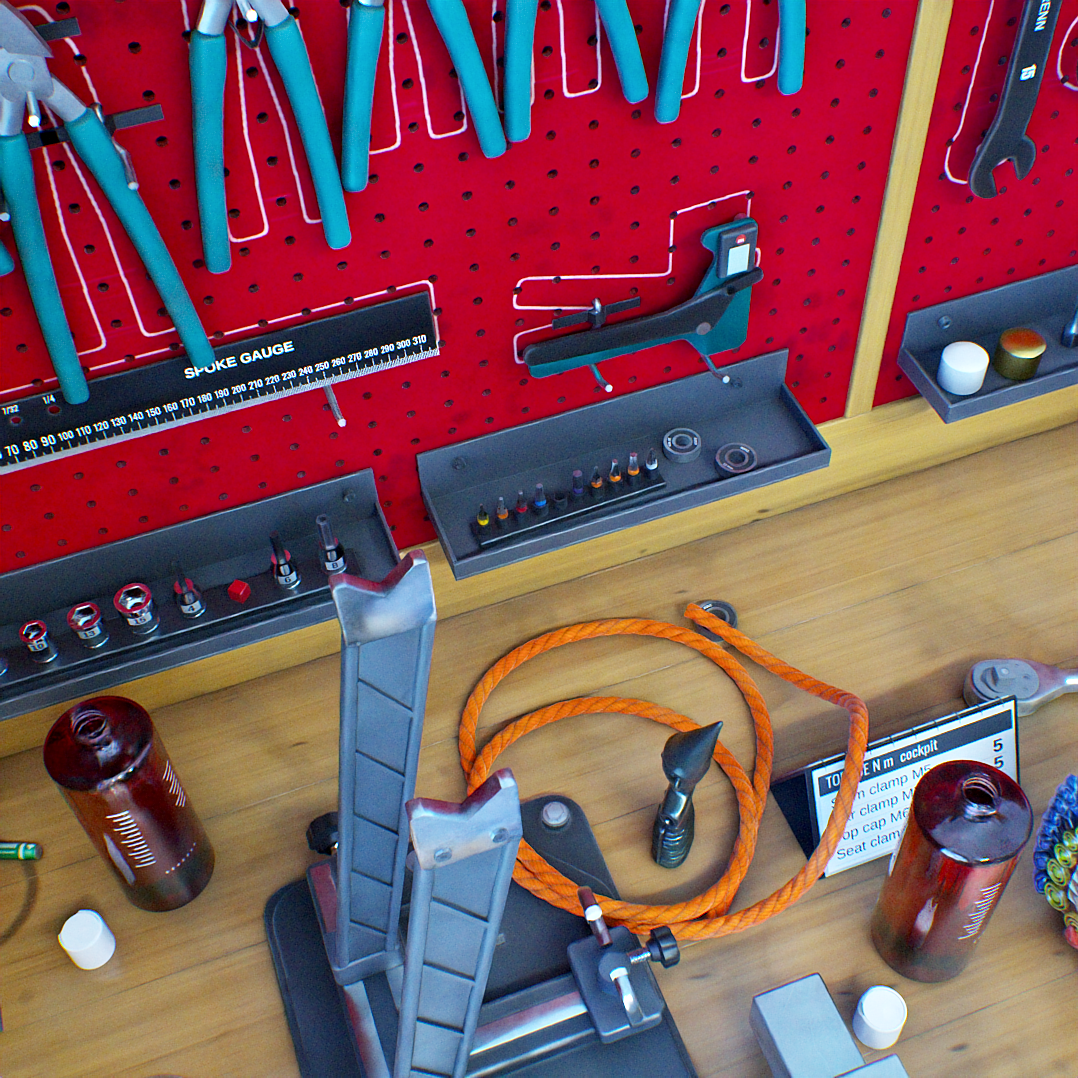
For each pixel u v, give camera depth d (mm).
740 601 1038
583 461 953
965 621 1018
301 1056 824
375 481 908
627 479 926
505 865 526
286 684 1006
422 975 578
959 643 1005
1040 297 1006
